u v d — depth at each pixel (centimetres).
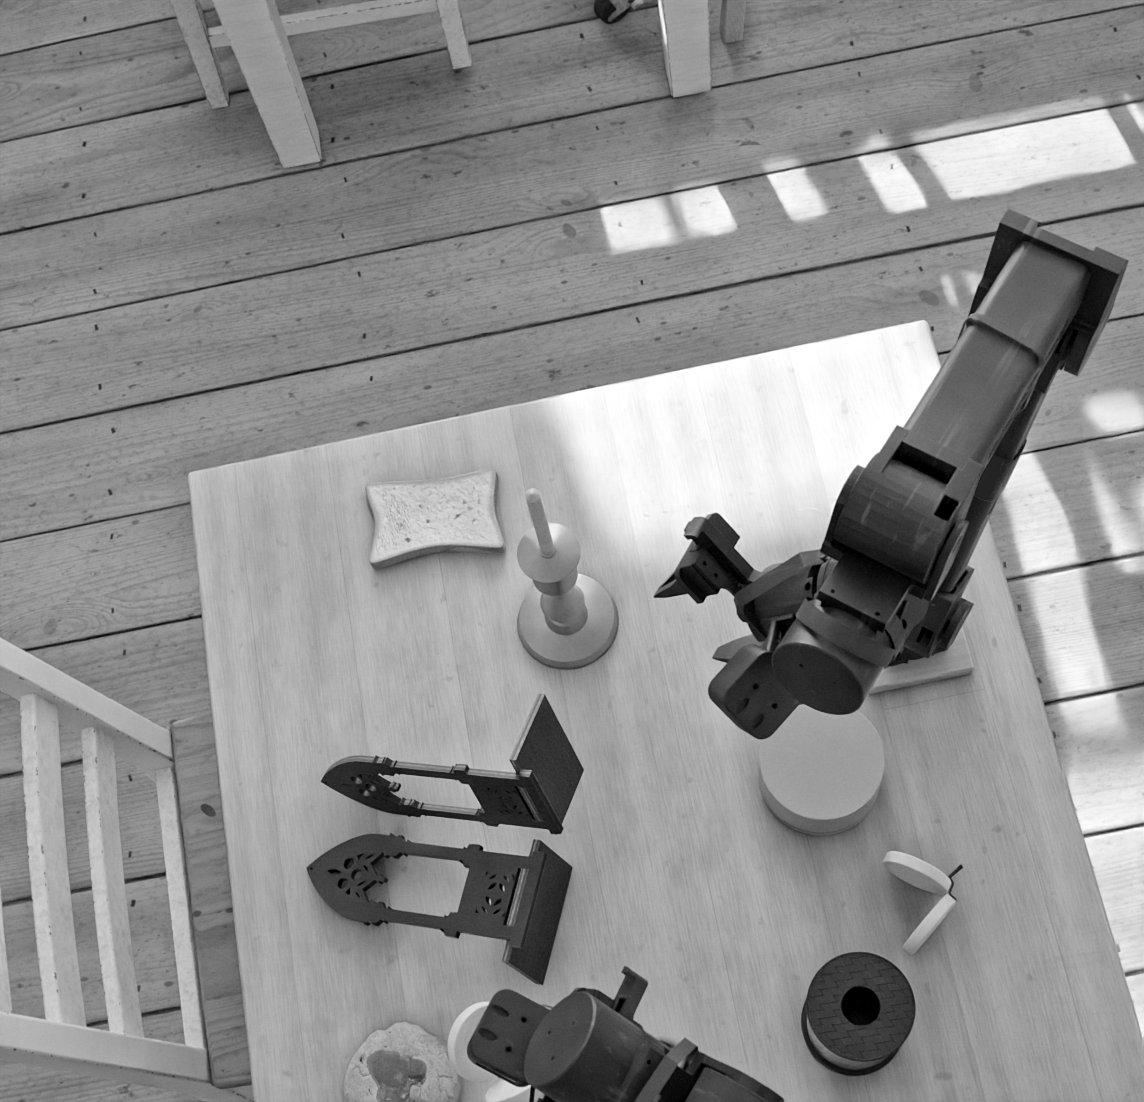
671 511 152.1
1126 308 238.9
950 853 138.3
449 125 262.2
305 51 270.4
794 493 151.6
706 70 254.1
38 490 245.2
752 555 149.8
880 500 100.4
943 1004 133.8
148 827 224.4
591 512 152.9
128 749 174.1
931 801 140.0
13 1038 134.2
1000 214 246.5
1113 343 237.0
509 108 262.3
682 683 146.0
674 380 157.1
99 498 243.7
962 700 143.0
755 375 156.4
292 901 142.2
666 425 155.4
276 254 256.4
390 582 152.3
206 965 170.7
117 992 156.2
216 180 262.7
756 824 140.8
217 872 174.2
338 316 251.1
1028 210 246.3
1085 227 244.4
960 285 242.8
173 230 259.9
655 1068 97.1
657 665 146.8
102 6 278.3
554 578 133.7
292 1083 136.6
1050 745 140.8
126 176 264.7
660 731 144.6
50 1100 212.1
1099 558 225.4
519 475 155.0
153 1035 214.0
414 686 148.3
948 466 101.8
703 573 112.9
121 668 233.3
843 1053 123.6
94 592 238.1
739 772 142.6
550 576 133.7
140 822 224.7
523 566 134.3
